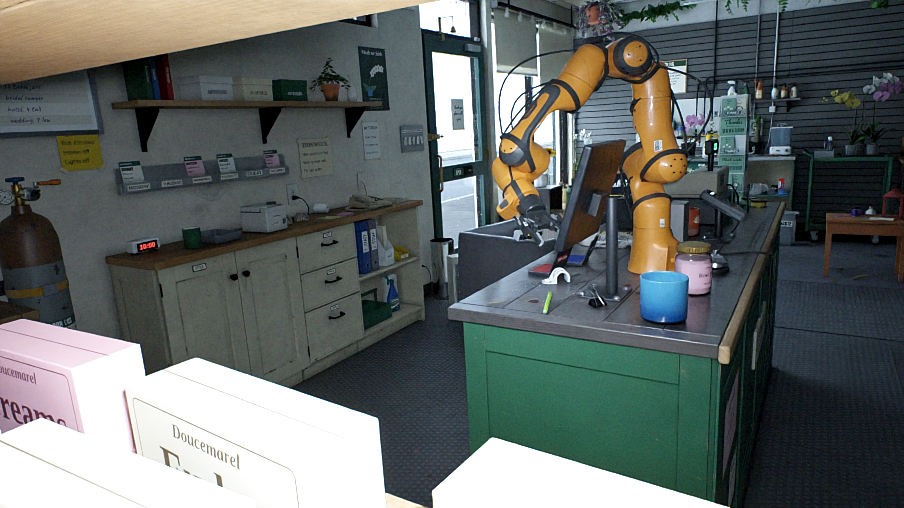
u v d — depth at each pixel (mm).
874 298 4227
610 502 183
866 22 5851
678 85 6875
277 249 3058
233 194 3245
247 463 239
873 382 2970
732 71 6562
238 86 3048
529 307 1534
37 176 2424
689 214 2279
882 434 2500
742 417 1781
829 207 6345
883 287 4483
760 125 6366
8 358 355
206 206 3106
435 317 4367
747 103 5029
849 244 5916
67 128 2501
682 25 6733
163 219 2906
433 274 4835
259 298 2982
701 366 1253
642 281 1360
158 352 2612
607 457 1423
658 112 1684
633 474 1396
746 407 1978
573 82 1655
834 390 2909
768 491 2170
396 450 2588
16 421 369
